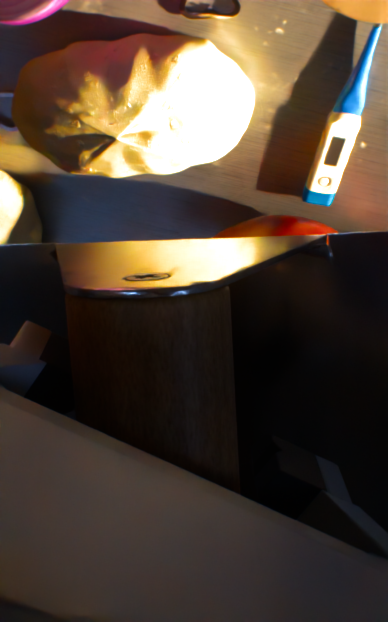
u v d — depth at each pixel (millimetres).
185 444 129
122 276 137
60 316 204
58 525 81
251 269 142
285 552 98
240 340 200
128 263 154
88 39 441
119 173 458
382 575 105
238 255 159
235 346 201
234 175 497
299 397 202
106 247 185
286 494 144
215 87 416
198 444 130
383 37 414
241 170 493
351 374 199
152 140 431
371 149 467
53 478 88
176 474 103
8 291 204
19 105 445
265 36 423
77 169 460
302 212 511
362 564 105
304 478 144
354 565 104
